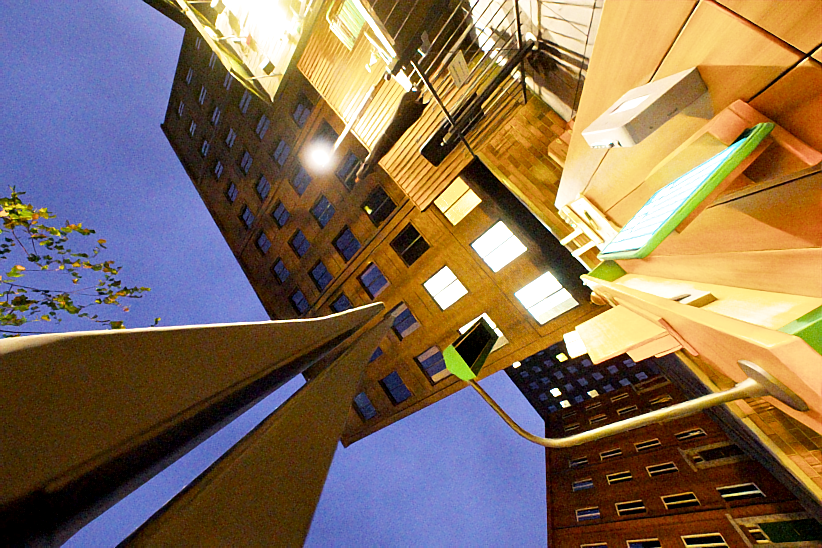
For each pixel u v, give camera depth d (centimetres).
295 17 421.9
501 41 248.4
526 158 290.7
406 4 135.4
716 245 49.6
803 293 40.7
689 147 31.8
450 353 46.4
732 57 24.6
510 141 296.4
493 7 219.0
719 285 60.7
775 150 26.7
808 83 21.7
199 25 429.6
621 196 66.5
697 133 31.6
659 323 51.1
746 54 23.6
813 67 20.8
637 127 31.1
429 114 341.1
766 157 28.0
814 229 31.2
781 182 30.1
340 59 402.5
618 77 37.6
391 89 365.4
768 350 23.9
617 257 38.5
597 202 84.0
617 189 65.3
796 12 19.3
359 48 382.9
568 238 121.3
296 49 433.3
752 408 226.4
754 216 36.9
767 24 21.0
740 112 26.8
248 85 438.8
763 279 46.0
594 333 71.3
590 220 97.3
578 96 218.0
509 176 301.9
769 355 24.5
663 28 27.6
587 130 39.5
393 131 322.4
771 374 27.7
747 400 227.1
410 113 307.2
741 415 228.4
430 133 344.1
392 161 378.5
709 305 55.6
